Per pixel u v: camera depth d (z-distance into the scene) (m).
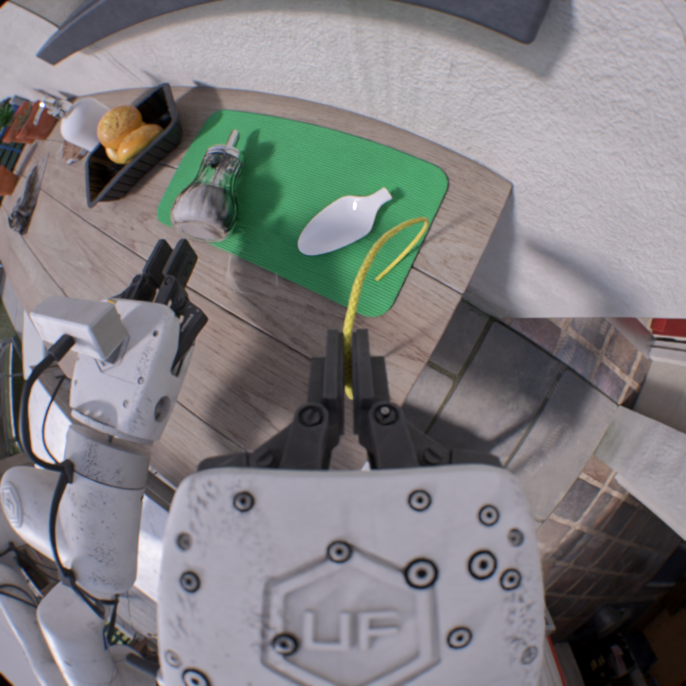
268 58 0.222
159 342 0.181
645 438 0.738
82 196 0.359
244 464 0.094
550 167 0.204
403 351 0.298
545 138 0.175
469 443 1.120
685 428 0.590
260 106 0.301
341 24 0.148
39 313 0.124
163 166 0.327
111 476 0.147
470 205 0.277
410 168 0.279
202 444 0.341
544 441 1.069
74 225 0.365
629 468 0.754
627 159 0.125
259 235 0.307
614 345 0.993
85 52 0.173
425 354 0.295
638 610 0.906
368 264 0.135
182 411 0.342
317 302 0.307
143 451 0.195
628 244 0.209
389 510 0.063
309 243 0.294
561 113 0.137
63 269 0.374
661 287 0.214
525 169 0.233
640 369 0.969
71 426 0.153
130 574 0.137
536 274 0.462
